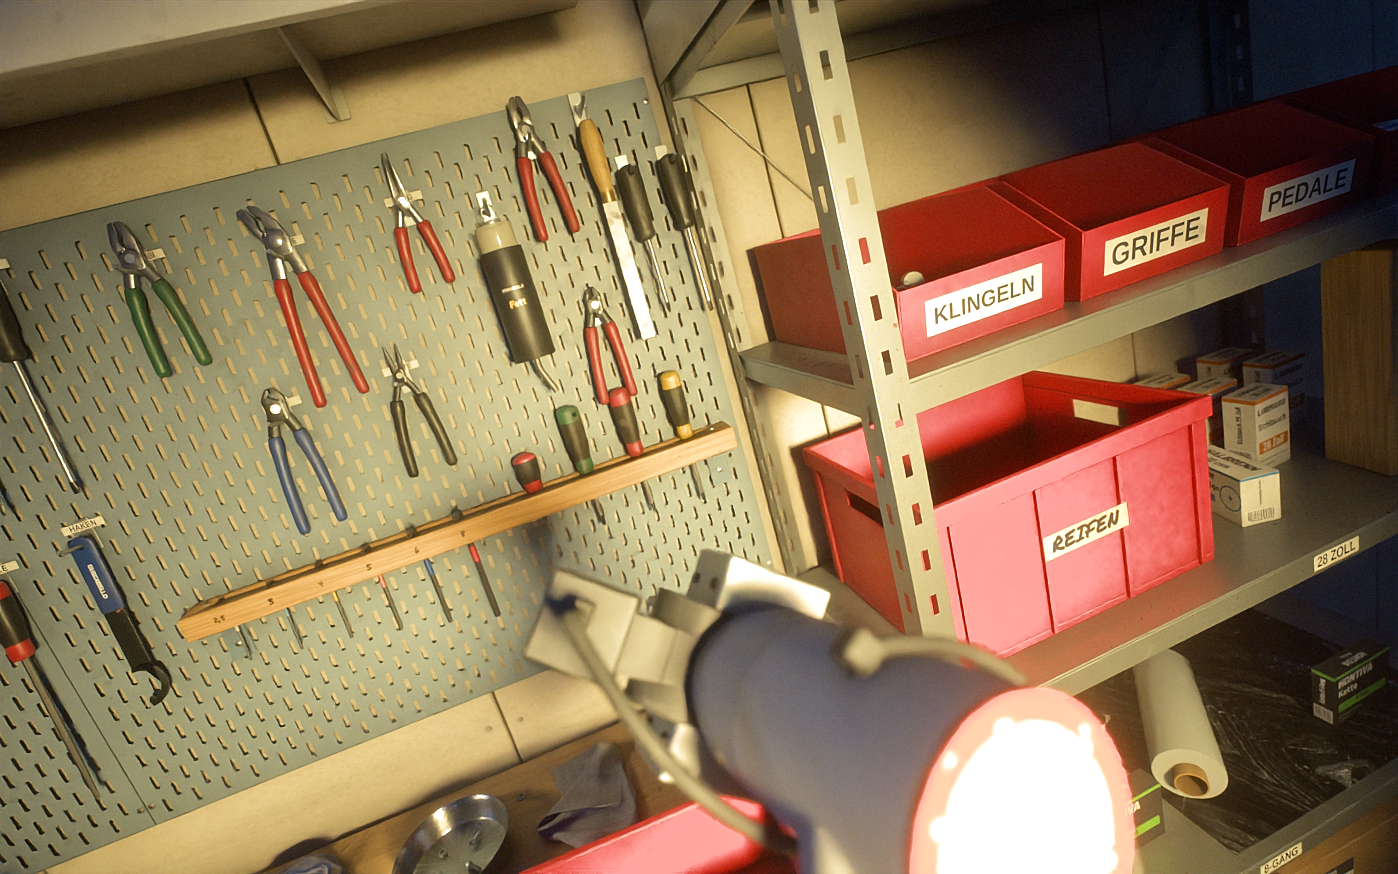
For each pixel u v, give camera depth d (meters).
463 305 0.835
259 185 0.754
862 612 0.890
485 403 0.863
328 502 0.835
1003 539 0.699
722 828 0.671
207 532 0.805
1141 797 0.876
